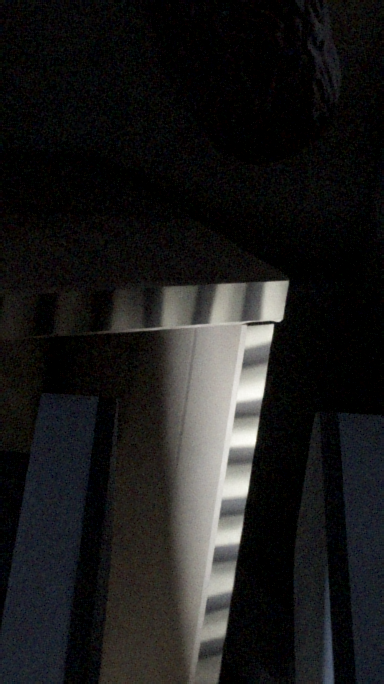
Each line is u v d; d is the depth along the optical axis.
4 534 0.119
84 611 0.108
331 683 0.106
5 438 0.217
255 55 0.207
